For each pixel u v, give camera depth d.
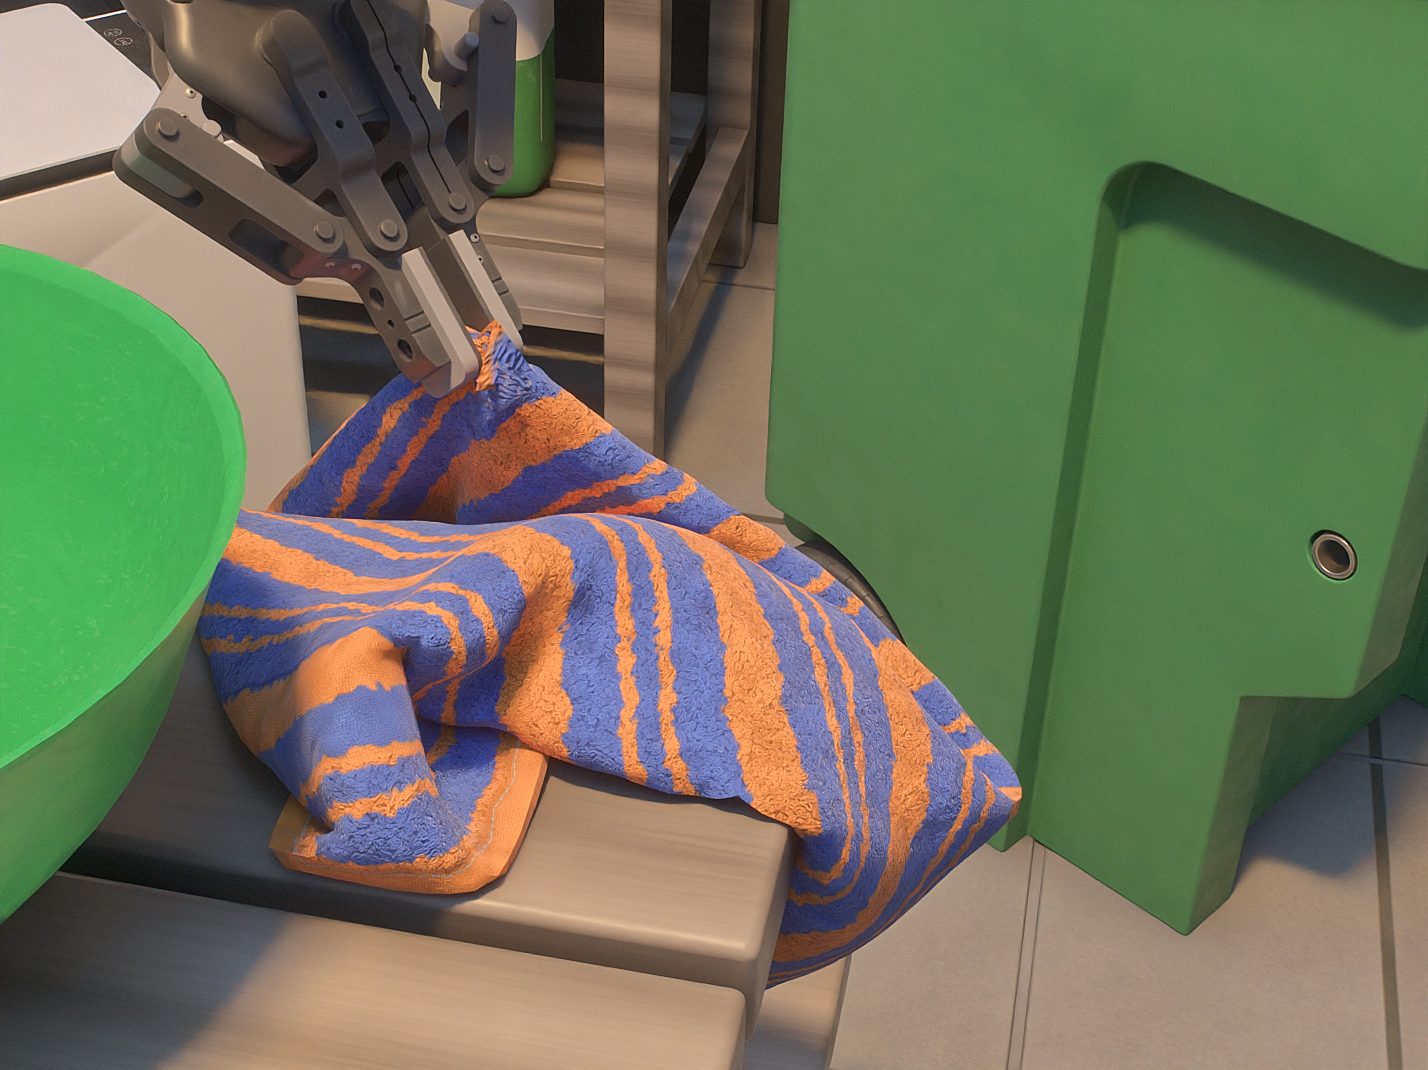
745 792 0.560
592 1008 0.511
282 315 1.589
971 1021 1.462
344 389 2.069
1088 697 1.501
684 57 2.267
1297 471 1.291
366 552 0.623
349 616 0.558
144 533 0.543
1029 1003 1.477
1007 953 1.512
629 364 1.854
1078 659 1.492
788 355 1.535
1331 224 1.168
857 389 1.498
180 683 0.601
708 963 0.532
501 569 0.553
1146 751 1.481
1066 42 1.247
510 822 0.554
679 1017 0.510
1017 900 1.554
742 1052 0.523
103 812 0.472
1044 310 1.344
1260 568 1.342
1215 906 1.546
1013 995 1.482
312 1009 0.508
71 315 0.554
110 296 0.546
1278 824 1.625
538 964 0.522
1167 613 1.414
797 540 1.896
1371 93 1.118
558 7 2.262
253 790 0.567
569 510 0.630
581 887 0.543
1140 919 1.543
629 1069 0.497
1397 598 1.312
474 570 0.552
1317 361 1.248
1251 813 1.612
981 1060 1.435
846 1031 1.452
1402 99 1.107
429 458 0.637
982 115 1.315
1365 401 1.235
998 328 1.378
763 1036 0.879
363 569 0.614
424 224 0.600
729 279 2.261
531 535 0.564
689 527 0.627
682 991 0.516
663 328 1.864
